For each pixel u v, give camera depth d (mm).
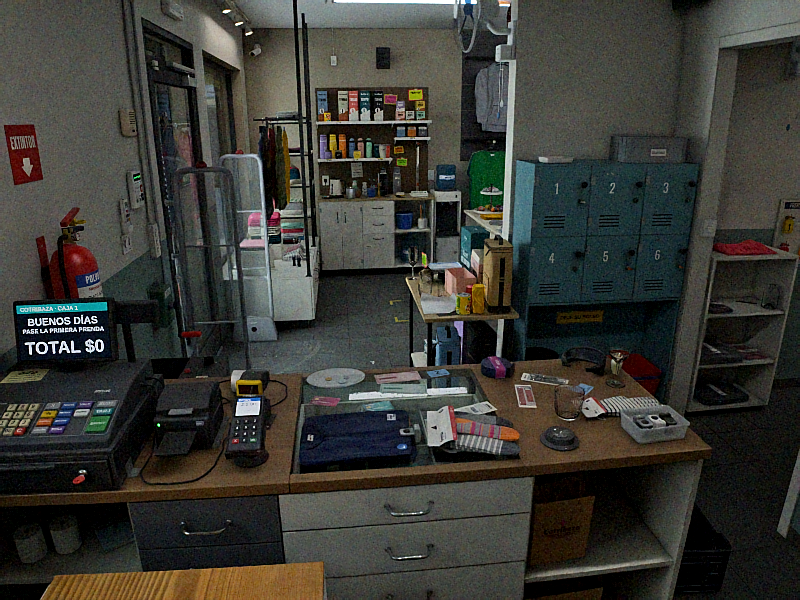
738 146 3154
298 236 6247
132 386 1429
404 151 6581
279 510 1368
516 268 3125
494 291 2945
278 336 4743
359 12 5251
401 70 6310
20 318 1441
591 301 3017
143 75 2842
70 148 2024
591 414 1589
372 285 6183
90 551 1470
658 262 2984
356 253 6449
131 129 2553
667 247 2963
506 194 3170
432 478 1362
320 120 6258
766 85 3061
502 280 2924
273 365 4176
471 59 6319
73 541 1462
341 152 6318
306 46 5823
